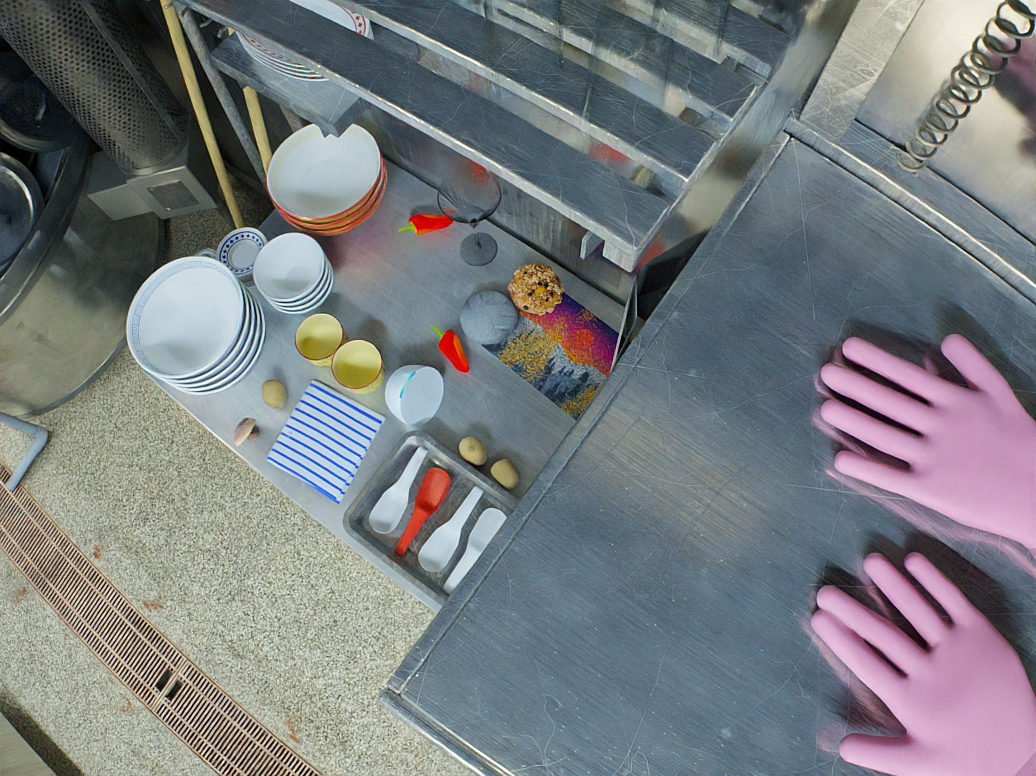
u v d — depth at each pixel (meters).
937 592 0.432
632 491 0.475
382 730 1.727
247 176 2.089
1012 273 0.511
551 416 1.138
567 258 1.180
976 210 0.520
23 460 1.890
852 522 0.466
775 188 0.541
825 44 0.503
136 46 1.266
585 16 0.506
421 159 1.197
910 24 0.397
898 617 0.447
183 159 1.566
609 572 0.460
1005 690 0.391
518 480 1.075
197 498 1.901
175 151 1.514
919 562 0.442
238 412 1.144
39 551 1.857
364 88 0.488
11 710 1.712
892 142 0.542
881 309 0.511
